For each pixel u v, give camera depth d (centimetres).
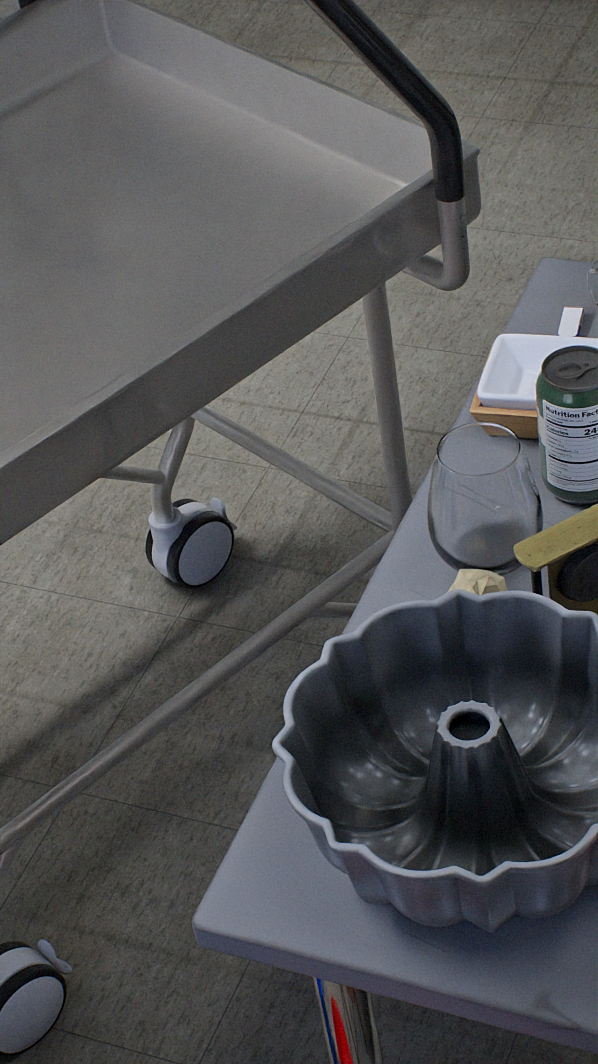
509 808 144.0
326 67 374.5
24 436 194.9
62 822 252.2
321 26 385.3
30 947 229.8
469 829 144.3
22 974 223.7
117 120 234.3
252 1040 226.3
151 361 185.9
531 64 366.2
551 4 380.2
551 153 345.2
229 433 258.9
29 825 216.3
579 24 373.8
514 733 153.9
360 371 309.3
